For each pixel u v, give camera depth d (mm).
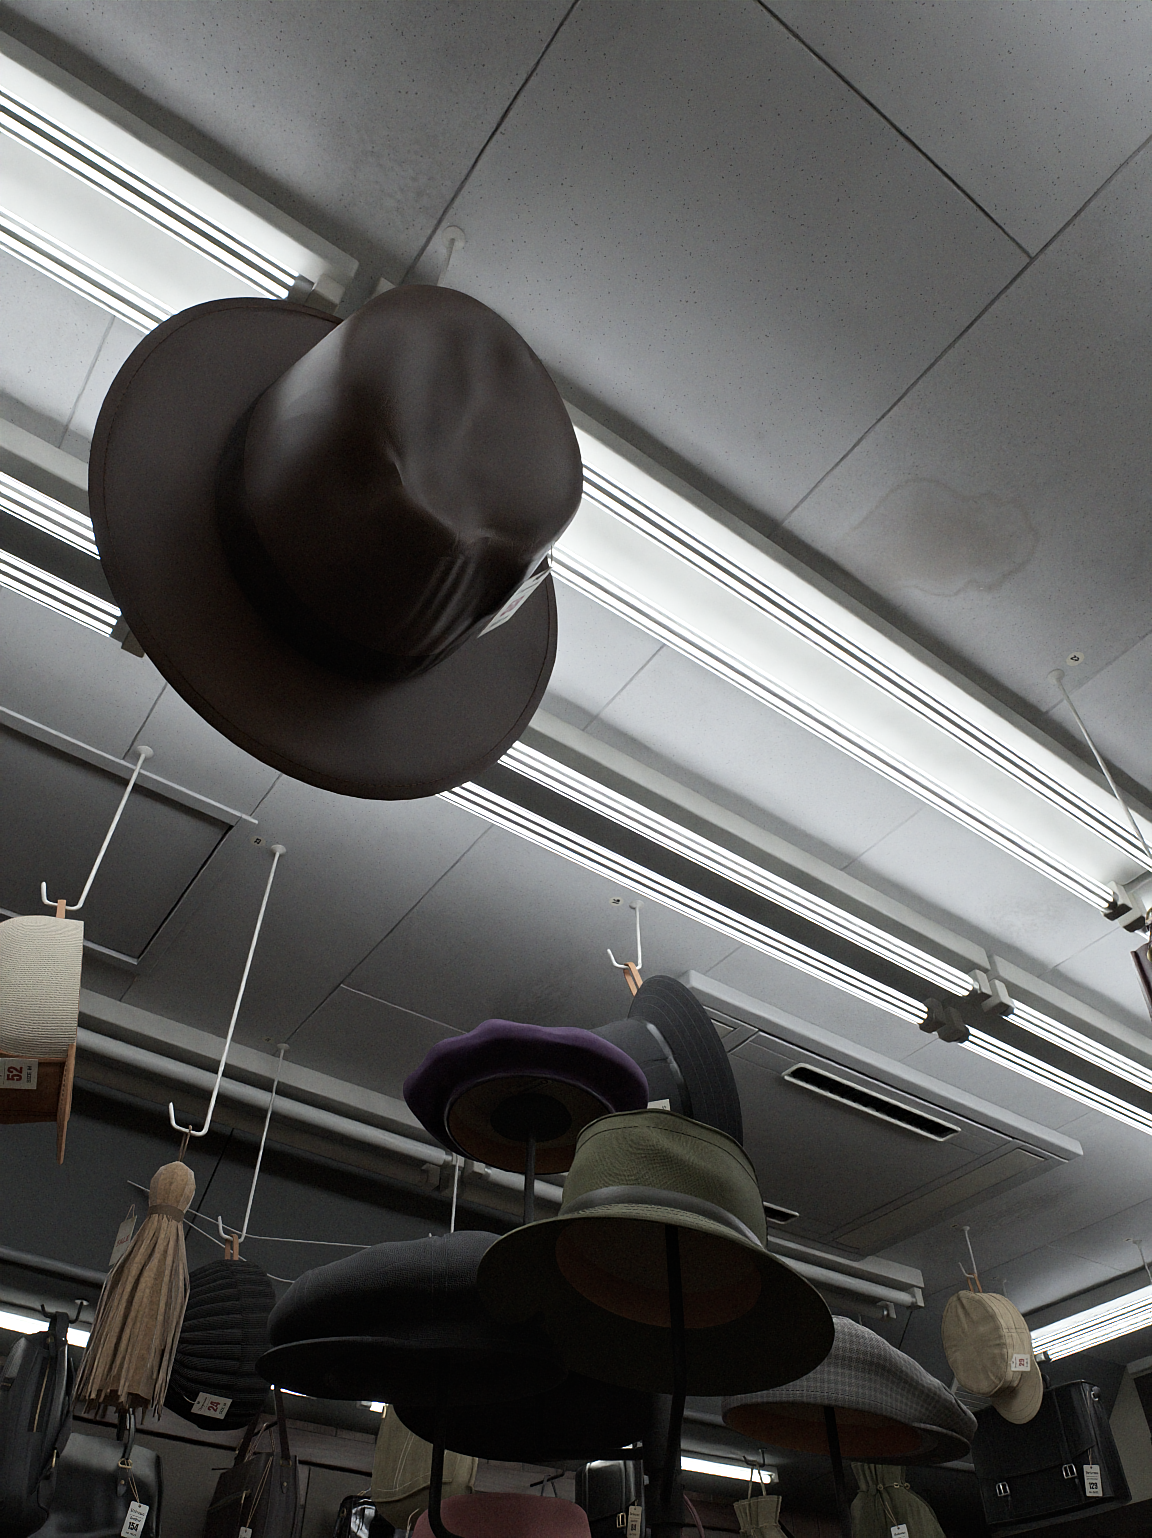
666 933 1614
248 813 1434
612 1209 709
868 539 1153
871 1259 2432
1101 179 903
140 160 852
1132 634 1240
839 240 941
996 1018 1706
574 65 846
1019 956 1664
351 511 480
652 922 1595
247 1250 1941
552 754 1307
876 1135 1982
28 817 1441
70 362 1010
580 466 570
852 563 1173
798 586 1144
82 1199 1816
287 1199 1976
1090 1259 2497
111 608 1125
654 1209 711
